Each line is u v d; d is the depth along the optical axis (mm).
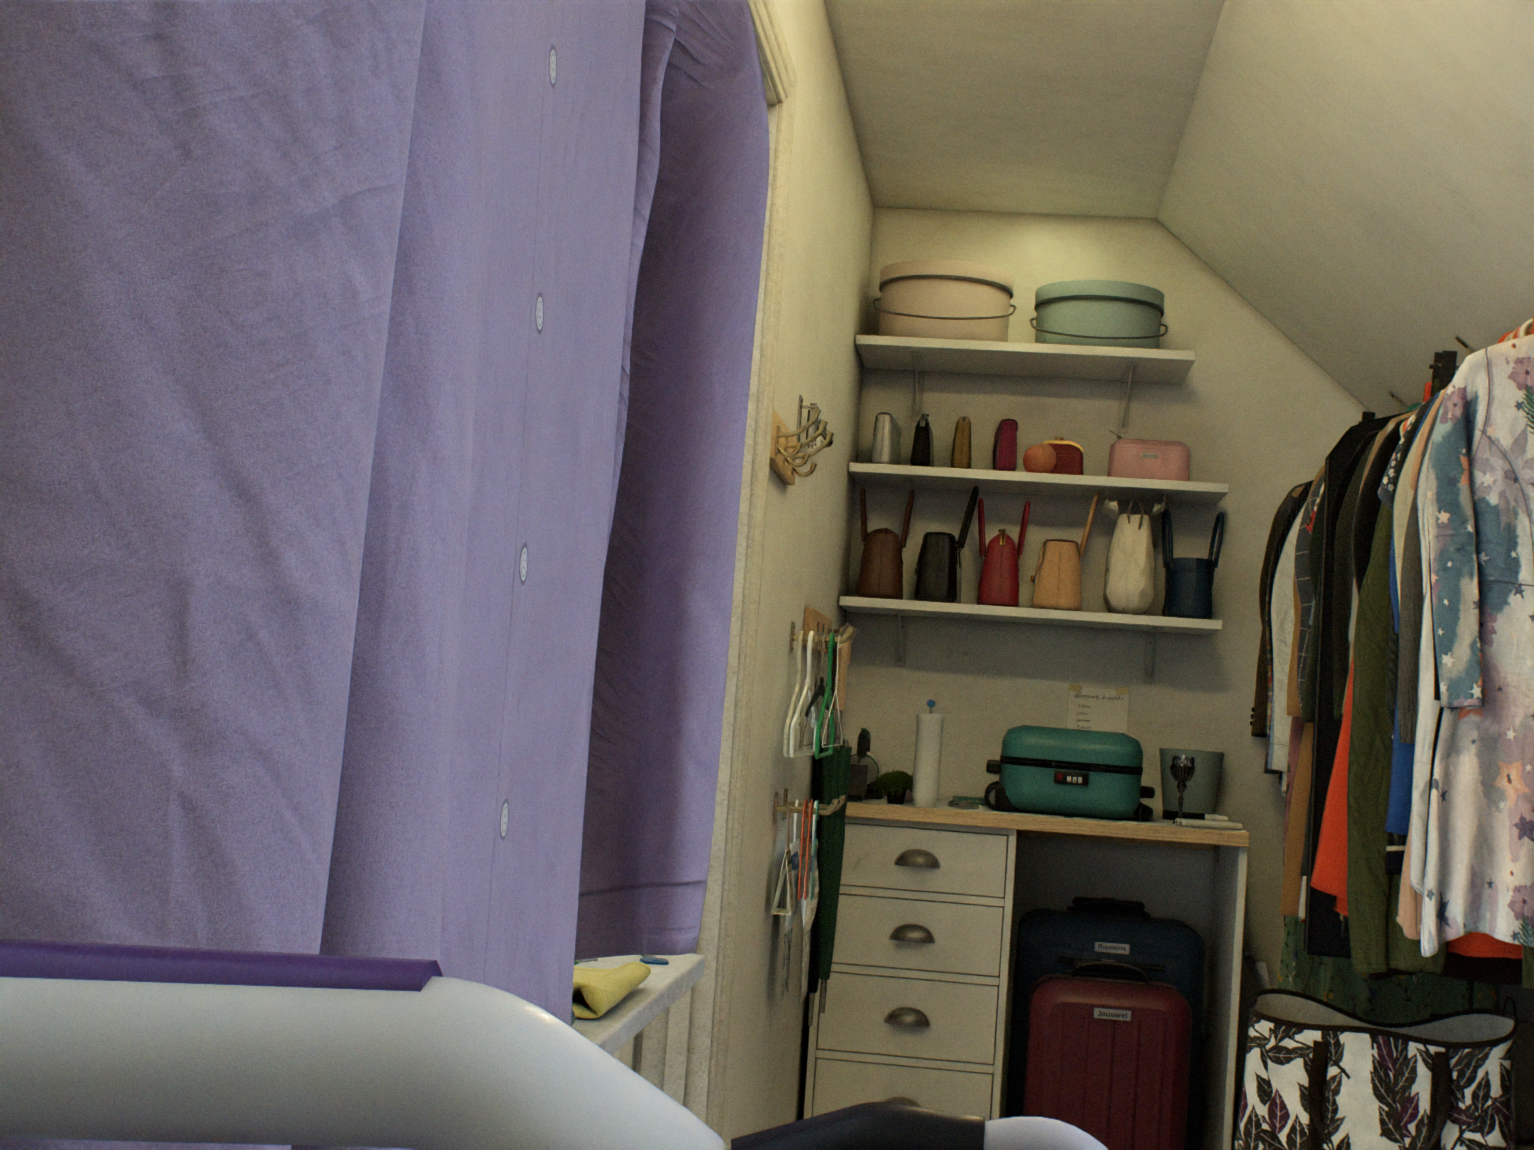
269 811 421
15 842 398
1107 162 4577
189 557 415
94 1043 343
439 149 504
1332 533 3885
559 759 759
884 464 4813
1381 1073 3635
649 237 915
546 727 749
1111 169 4633
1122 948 4668
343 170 440
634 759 906
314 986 348
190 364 419
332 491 435
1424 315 4055
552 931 758
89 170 414
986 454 5067
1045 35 3760
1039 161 4608
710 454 884
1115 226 5067
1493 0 2759
